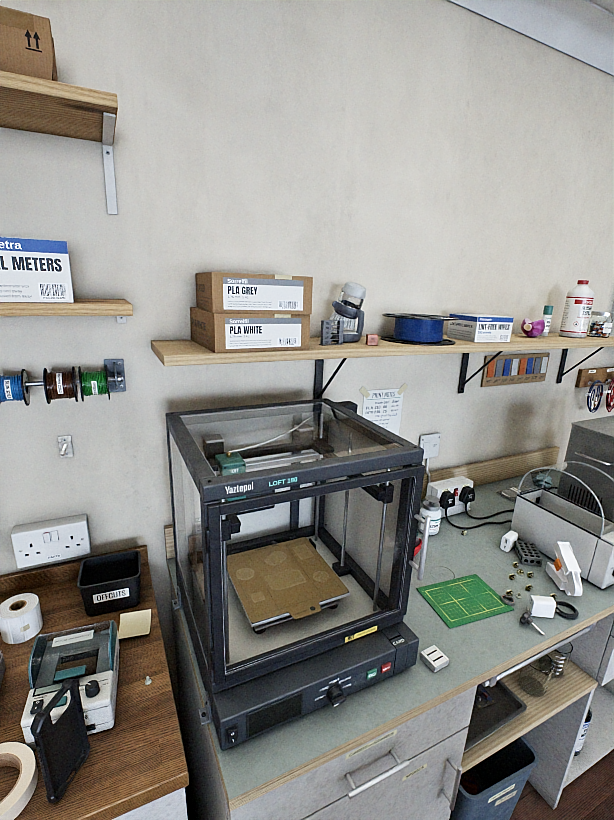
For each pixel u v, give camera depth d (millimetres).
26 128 748
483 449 1578
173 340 965
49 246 683
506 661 834
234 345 825
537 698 1120
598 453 1165
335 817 755
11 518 927
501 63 1166
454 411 1454
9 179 771
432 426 1427
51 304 679
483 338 1168
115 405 961
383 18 991
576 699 1134
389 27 1003
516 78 1202
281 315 854
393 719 713
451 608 963
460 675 796
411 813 878
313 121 985
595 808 1345
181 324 978
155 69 824
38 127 742
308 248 1064
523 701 1110
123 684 751
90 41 768
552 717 1315
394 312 1233
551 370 1633
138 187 866
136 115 831
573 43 1246
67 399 914
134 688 745
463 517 1362
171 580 1042
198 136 889
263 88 919
